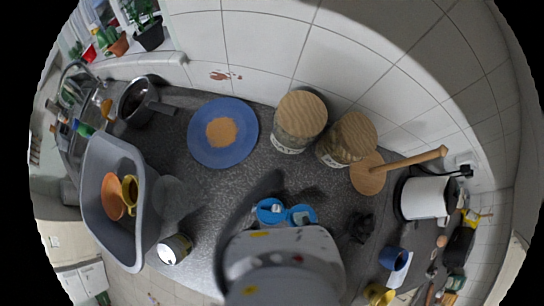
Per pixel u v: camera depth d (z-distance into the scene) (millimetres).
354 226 398
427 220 480
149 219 259
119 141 219
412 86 217
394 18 115
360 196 445
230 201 386
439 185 298
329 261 85
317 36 202
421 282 413
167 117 396
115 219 236
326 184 435
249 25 200
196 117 397
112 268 663
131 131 360
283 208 368
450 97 177
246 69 322
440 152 199
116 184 295
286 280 57
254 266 79
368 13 129
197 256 334
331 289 59
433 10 62
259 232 158
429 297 366
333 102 368
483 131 164
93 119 383
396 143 445
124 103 322
